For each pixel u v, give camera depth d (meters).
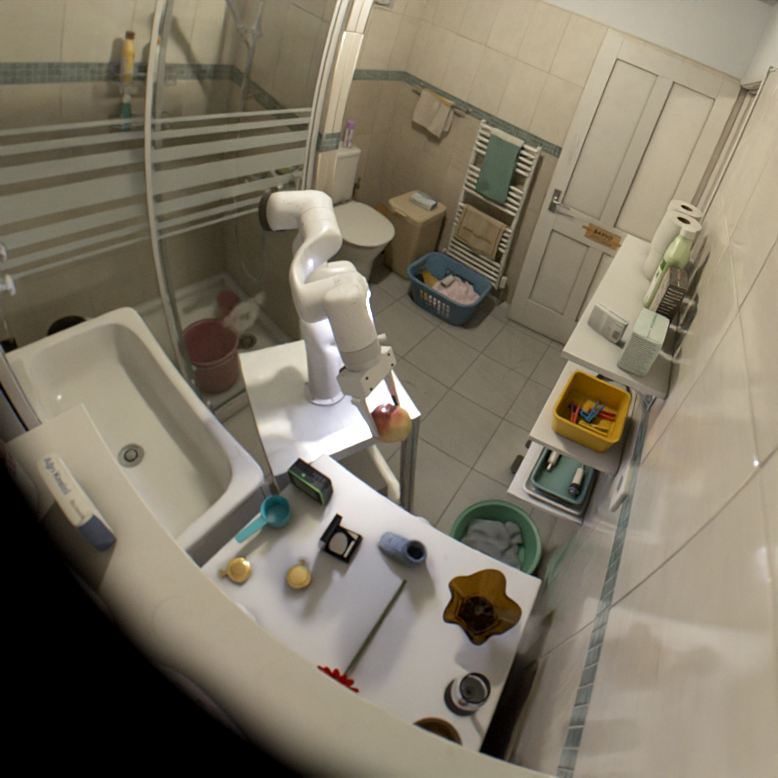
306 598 0.241
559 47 2.203
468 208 2.256
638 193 2.123
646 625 0.204
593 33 2.175
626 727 0.108
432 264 2.189
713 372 0.454
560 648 0.310
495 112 2.284
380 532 0.436
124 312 0.396
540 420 0.711
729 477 0.266
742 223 0.693
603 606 0.301
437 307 1.947
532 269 2.210
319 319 0.473
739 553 0.185
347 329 0.459
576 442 0.692
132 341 0.384
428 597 0.363
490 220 2.248
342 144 1.898
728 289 0.582
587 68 2.198
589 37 2.180
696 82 2.021
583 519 0.705
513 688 0.332
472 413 1.489
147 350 0.393
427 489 1.026
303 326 0.608
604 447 0.676
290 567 0.272
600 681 0.180
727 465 0.282
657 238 1.004
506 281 2.317
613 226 2.153
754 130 1.006
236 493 0.317
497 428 1.476
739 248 0.633
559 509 0.705
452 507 1.006
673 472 0.386
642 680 0.146
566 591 0.472
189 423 0.382
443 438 1.285
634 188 2.122
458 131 2.325
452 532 0.853
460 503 1.038
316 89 1.017
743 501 0.224
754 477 0.233
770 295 0.404
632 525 0.399
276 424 0.523
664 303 0.735
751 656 0.106
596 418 0.777
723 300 0.579
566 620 0.371
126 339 0.375
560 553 0.724
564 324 2.243
